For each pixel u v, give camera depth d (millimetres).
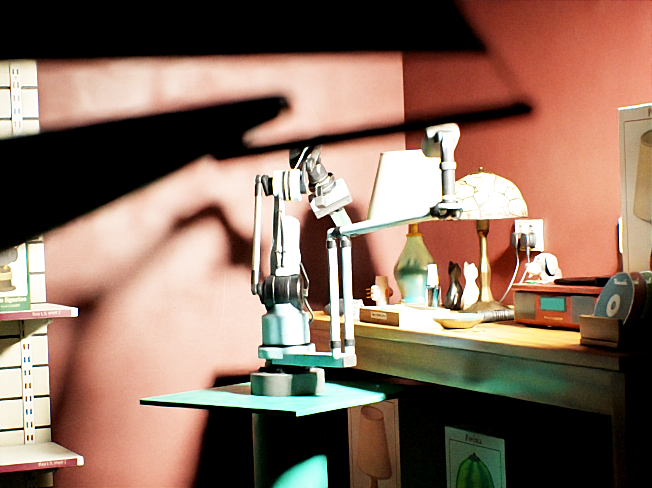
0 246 593
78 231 4099
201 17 602
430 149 3147
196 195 4223
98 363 4121
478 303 3620
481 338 2988
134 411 4160
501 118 561
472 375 3084
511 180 3925
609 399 2647
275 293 3362
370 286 4422
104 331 4127
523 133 3863
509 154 3929
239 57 596
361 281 4412
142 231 4165
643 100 3397
